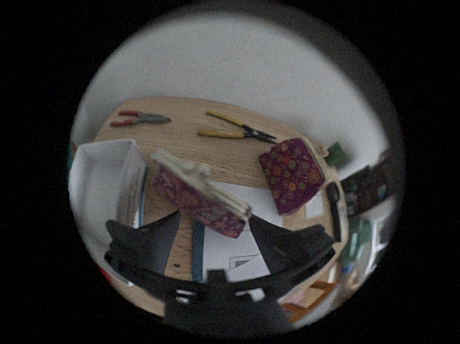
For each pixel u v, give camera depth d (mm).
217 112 213
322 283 145
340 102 206
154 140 145
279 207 159
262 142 230
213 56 146
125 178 63
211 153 173
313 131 368
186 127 180
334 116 272
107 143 58
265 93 247
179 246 95
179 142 161
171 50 99
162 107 184
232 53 143
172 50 100
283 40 94
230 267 100
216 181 152
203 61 154
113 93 102
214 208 66
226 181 159
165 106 188
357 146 411
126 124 124
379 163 627
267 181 183
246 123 244
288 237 56
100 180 66
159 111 176
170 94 217
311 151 118
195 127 187
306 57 119
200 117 204
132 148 73
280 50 124
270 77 200
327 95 205
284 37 85
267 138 230
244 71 189
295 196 133
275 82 212
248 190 163
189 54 127
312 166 116
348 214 1282
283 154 150
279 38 91
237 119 222
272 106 286
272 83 216
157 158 52
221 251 108
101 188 64
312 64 132
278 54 135
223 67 177
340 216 188
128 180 68
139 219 80
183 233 106
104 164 79
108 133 100
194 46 110
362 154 495
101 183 66
